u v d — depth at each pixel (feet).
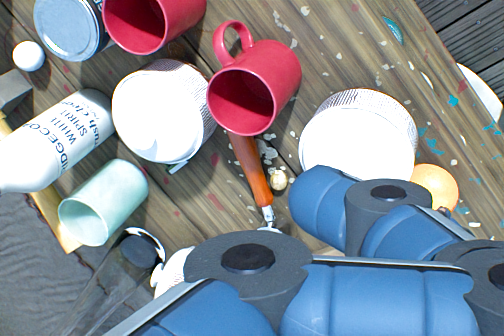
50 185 2.575
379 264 0.224
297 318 0.210
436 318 0.200
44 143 2.095
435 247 0.304
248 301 0.206
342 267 0.222
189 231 2.734
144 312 0.202
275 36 2.028
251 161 2.255
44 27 1.995
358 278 0.216
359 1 1.854
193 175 2.530
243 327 0.197
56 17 1.952
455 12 4.214
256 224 2.546
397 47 1.934
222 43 1.823
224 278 0.219
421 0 4.262
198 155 2.458
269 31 2.026
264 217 2.416
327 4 1.895
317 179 0.414
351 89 1.900
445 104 3.713
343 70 2.000
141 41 1.985
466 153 1.995
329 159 1.801
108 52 2.344
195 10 1.976
